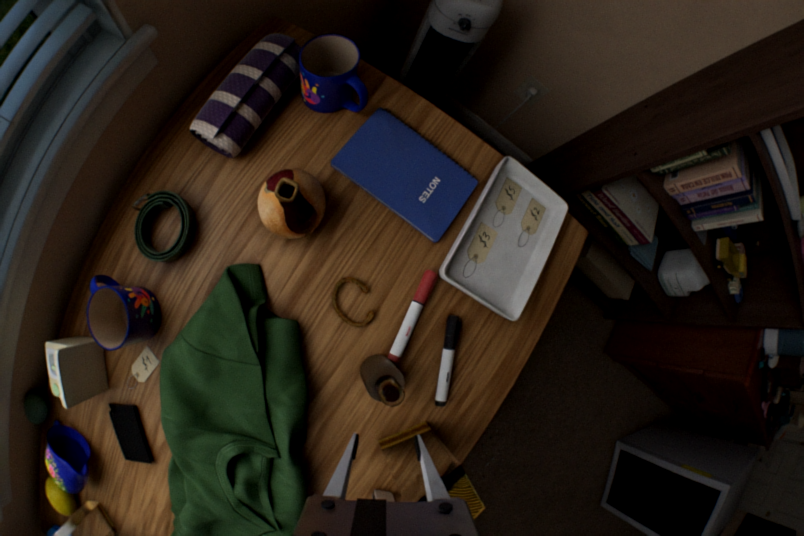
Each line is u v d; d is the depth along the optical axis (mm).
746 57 311
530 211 537
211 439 358
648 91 680
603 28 604
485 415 507
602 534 1490
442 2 530
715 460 907
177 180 416
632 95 734
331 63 449
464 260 506
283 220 383
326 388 454
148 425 380
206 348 364
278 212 376
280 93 423
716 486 743
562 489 1404
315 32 701
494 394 512
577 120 979
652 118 624
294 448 409
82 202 333
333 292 459
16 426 230
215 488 354
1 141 127
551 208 548
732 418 963
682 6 378
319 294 460
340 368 461
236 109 381
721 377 774
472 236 511
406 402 479
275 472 403
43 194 217
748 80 308
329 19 704
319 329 457
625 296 1261
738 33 309
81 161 280
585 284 1359
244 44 445
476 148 527
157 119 416
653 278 1045
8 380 209
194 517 322
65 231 316
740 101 331
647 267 1025
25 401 257
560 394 1408
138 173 399
